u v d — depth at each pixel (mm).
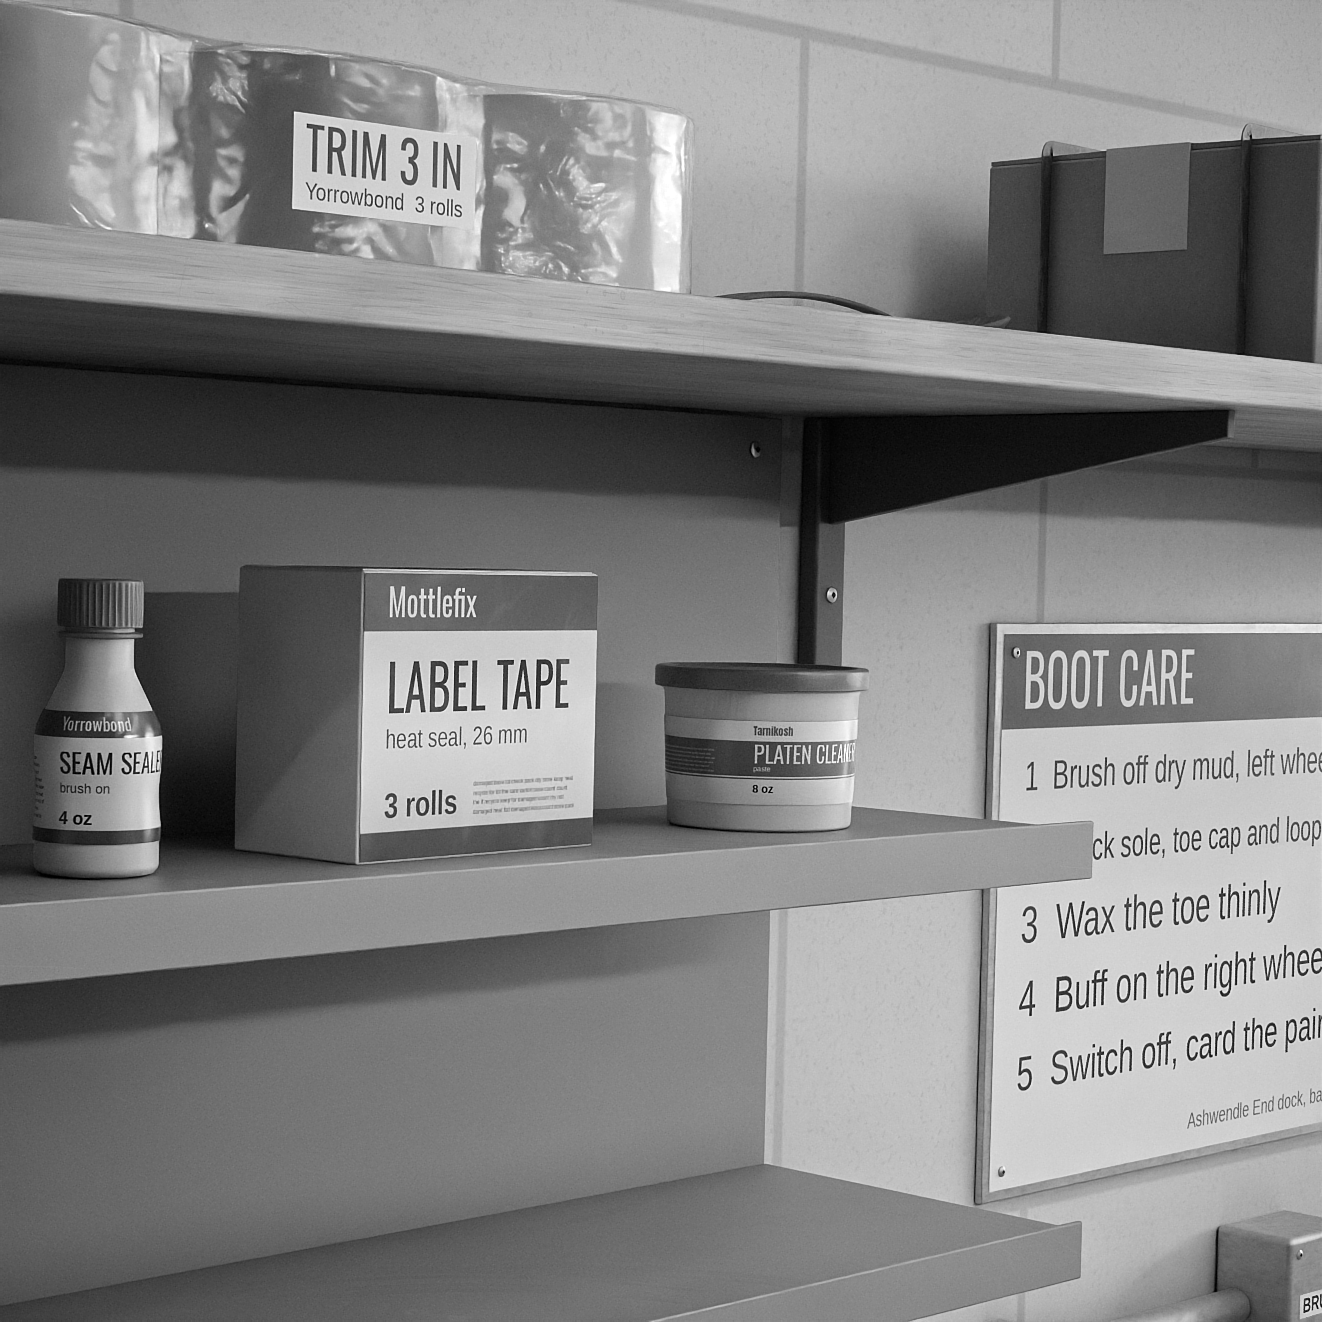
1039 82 1650
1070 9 1666
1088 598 1700
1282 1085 1850
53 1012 1209
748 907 1209
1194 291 1469
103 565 1217
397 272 979
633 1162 1446
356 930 1066
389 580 1149
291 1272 1261
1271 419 1436
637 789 1437
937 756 1611
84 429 1208
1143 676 1731
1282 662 1831
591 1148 1425
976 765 1635
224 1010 1269
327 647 1152
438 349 1071
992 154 1623
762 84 1494
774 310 1107
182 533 1244
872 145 1554
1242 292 1447
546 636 1214
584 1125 1421
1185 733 1762
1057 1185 1693
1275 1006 1841
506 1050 1384
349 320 966
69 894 1028
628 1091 1441
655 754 1445
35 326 1002
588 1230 1352
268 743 1175
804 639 1524
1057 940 1683
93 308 918
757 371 1155
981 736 1637
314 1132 1306
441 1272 1267
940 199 1594
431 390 1349
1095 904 1707
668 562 1446
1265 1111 1838
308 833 1160
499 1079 1382
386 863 1153
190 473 1246
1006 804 1646
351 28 1309
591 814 1238
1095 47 1684
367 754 1144
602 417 1411
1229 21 1774
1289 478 1838
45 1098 1208
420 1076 1348
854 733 1343
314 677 1157
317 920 1053
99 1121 1226
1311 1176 1887
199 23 1252
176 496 1241
